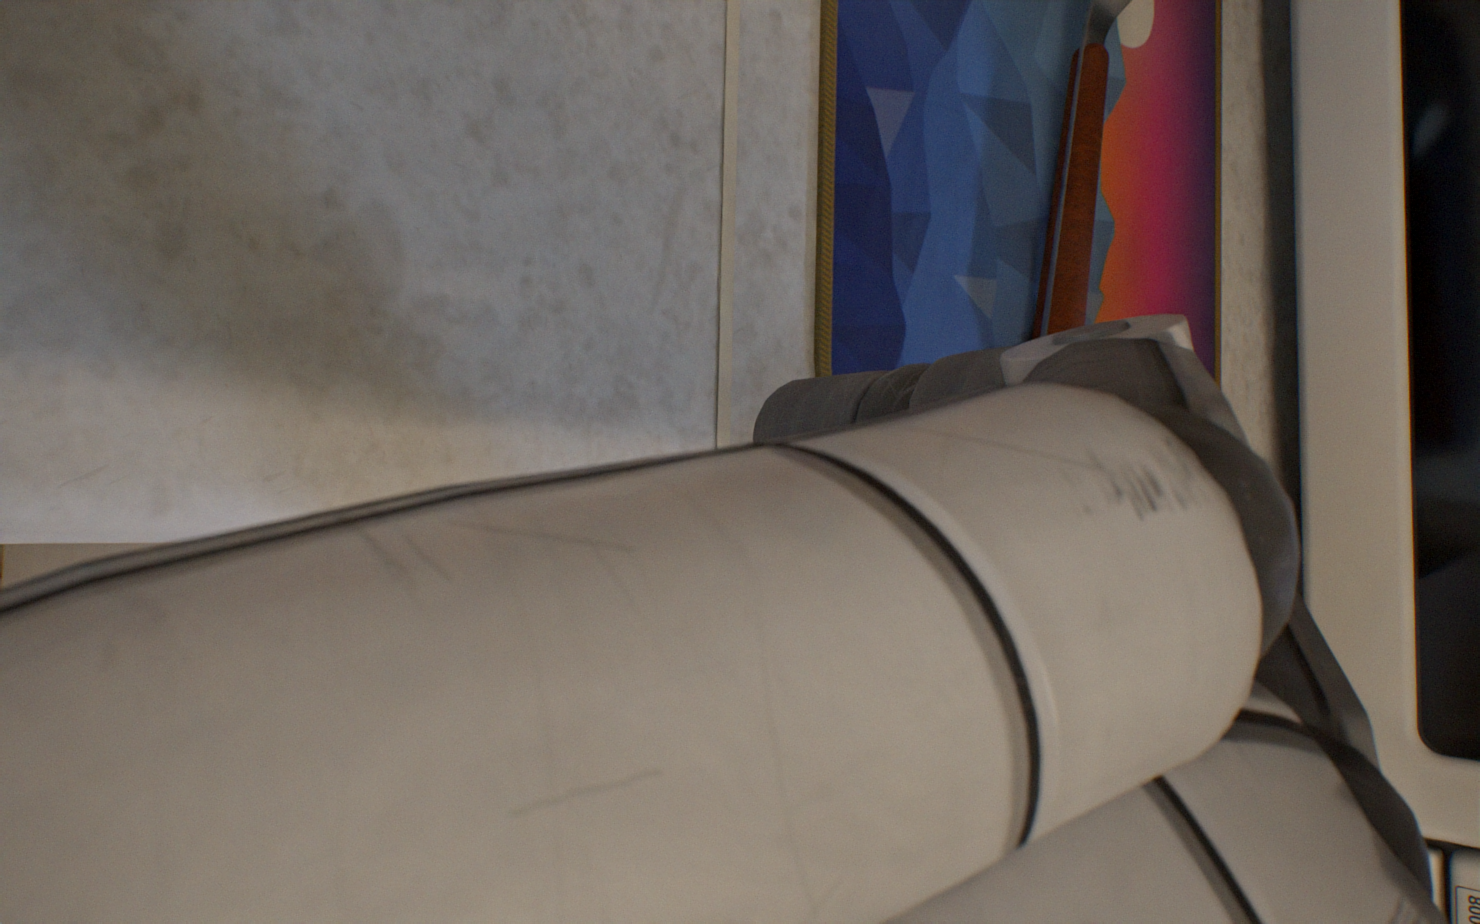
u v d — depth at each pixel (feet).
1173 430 0.189
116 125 0.649
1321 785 0.188
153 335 0.659
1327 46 1.416
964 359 0.330
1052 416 0.174
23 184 0.619
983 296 1.127
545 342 0.822
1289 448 1.542
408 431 0.755
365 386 0.737
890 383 0.350
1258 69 1.510
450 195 0.777
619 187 0.865
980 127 1.129
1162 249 1.337
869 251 1.026
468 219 0.785
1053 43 1.210
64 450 0.629
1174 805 0.168
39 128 0.625
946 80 1.098
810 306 0.987
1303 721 0.219
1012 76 1.164
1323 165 1.419
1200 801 0.170
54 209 0.629
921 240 1.070
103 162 0.644
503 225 0.802
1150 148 1.326
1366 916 0.174
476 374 0.787
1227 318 1.443
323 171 0.723
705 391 0.913
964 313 1.108
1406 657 1.353
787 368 0.969
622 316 0.864
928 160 1.079
